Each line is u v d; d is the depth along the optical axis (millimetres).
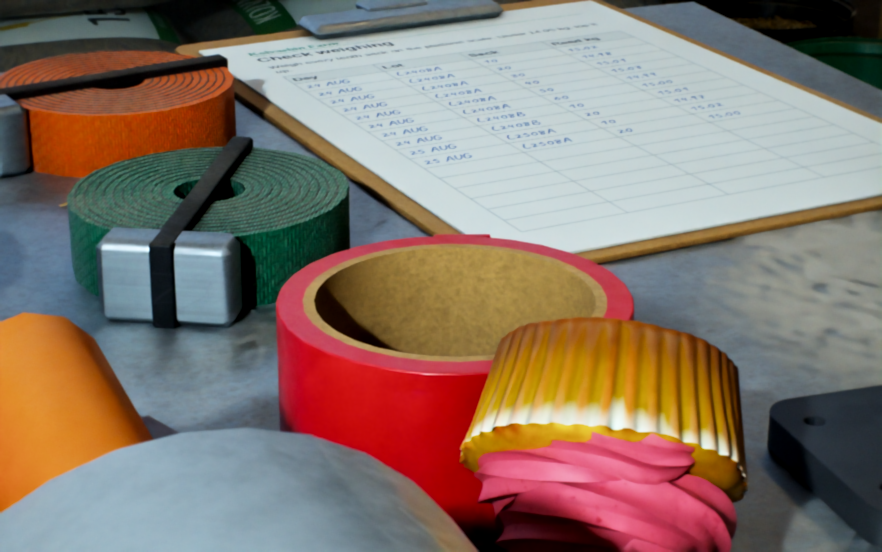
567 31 936
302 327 500
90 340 424
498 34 932
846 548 492
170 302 615
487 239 557
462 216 701
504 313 556
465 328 560
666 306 636
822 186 731
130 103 758
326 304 532
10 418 384
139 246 612
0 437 383
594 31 936
